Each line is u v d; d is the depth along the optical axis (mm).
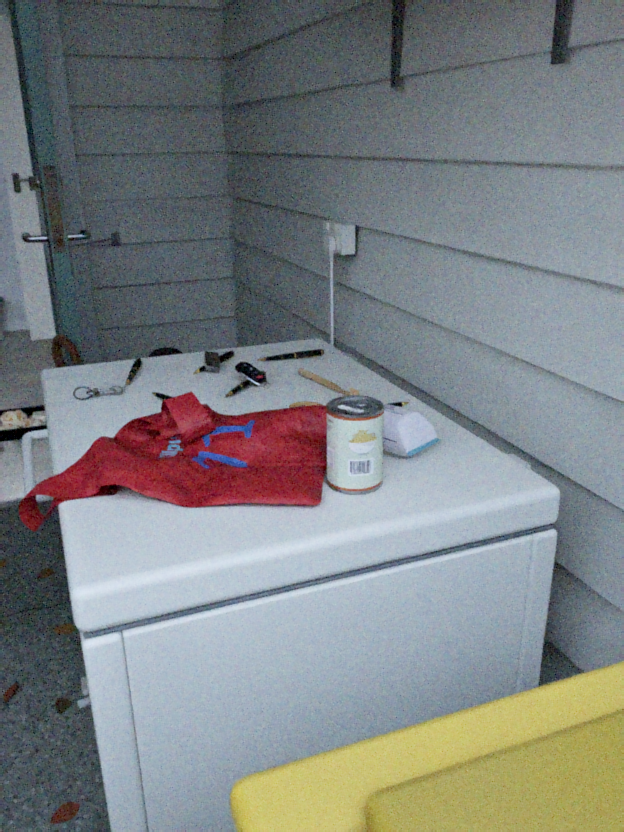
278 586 828
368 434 901
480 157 1188
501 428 1245
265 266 2384
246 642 837
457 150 1248
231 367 1459
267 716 887
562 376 1078
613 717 433
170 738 844
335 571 850
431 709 992
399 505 901
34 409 3570
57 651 1929
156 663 801
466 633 966
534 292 1129
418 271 1450
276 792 409
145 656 793
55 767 1570
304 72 1831
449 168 1305
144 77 2415
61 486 950
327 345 1605
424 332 1470
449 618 945
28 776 1549
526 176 1111
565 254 1037
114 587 753
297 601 844
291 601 841
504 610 978
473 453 1046
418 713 985
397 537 866
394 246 1538
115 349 2684
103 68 2365
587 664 1122
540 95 1050
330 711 923
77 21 2293
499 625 985
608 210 960
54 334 4986
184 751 858
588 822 366
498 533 926
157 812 875
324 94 1765
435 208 1352
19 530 2535
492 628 982
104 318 2628
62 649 1936
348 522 862
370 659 918
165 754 849
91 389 1340
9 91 4408
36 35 1570
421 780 393
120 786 841
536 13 1026
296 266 2123
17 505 2711
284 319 2284
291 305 2171
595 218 982
